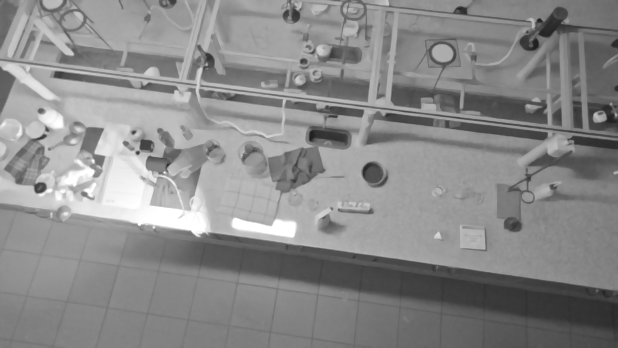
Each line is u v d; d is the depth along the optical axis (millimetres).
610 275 2225
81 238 3184
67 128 2481
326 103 2040
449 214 2330
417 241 2285
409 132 2482
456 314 3000
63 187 2304
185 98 2089
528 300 3027
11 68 2162
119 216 2338
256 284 3071
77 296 3055
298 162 2409
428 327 2974
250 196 2363
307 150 2449
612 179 2386
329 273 3092
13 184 2399
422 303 3024
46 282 3087
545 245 2275
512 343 2940
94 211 2348
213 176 2406
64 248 3162
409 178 2395
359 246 2278
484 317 2993
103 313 3018
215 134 2486
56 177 2410
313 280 3077
